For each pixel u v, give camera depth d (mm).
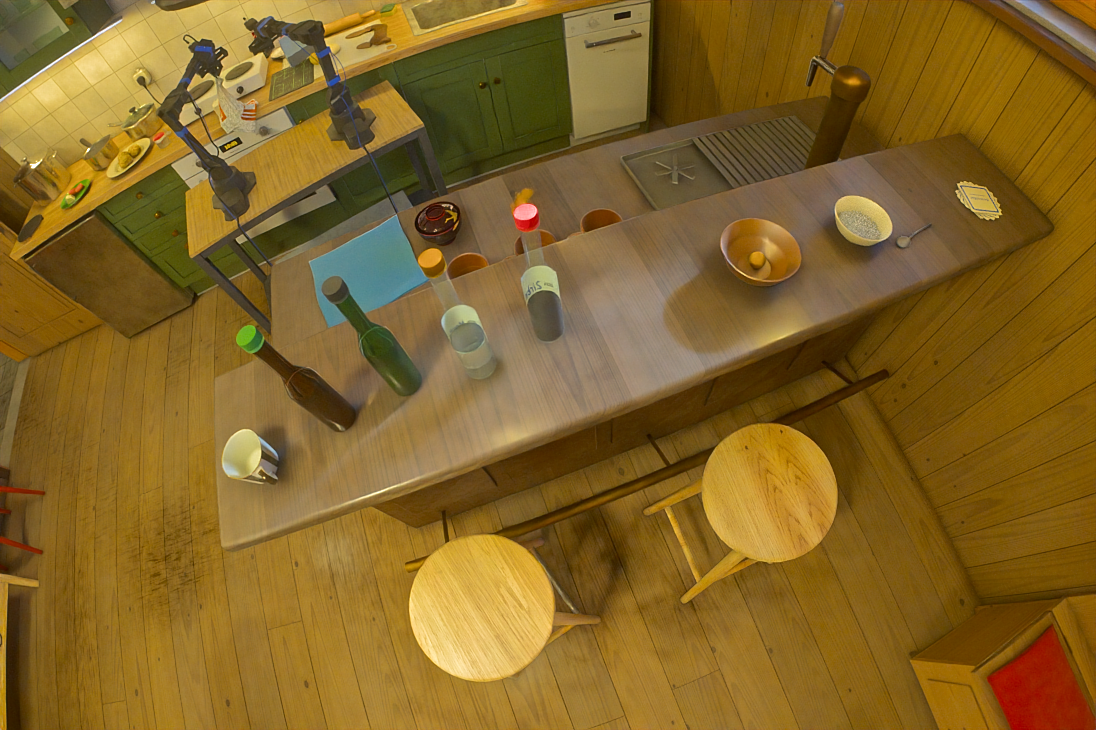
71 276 1940
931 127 1087
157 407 2237
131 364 2403
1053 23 642
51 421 2314
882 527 1605
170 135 1814
